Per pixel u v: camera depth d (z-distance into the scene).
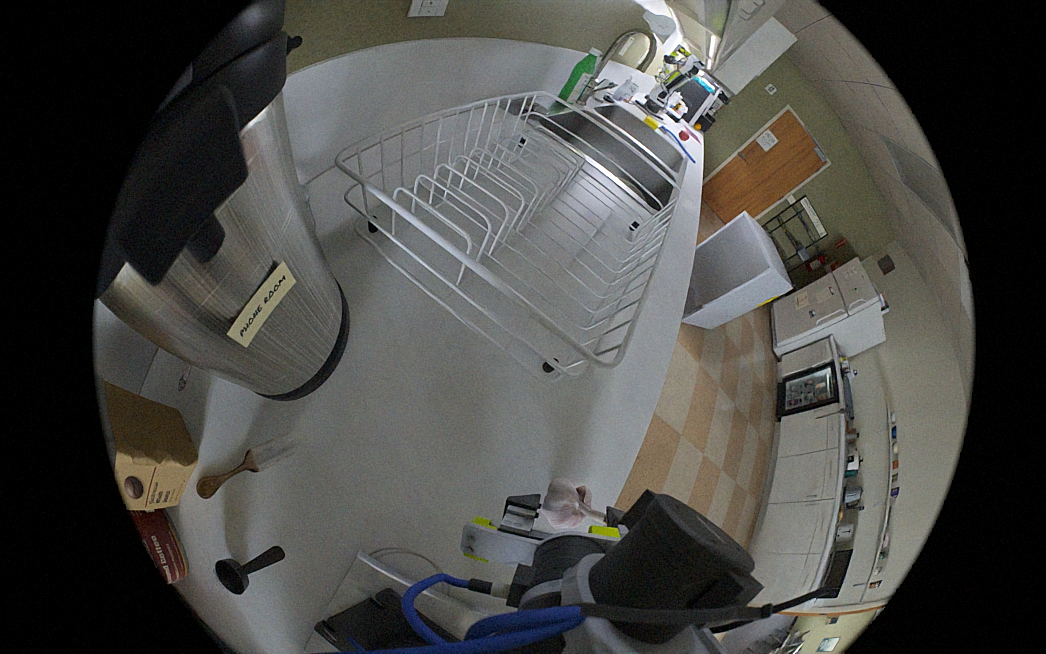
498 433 0.271
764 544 1.316
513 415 0.283
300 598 0.111
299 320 0.139
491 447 0.263
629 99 0.959
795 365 2.236
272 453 0.168
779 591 0.809
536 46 0.383
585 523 0.267
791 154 1.878
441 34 0.227
